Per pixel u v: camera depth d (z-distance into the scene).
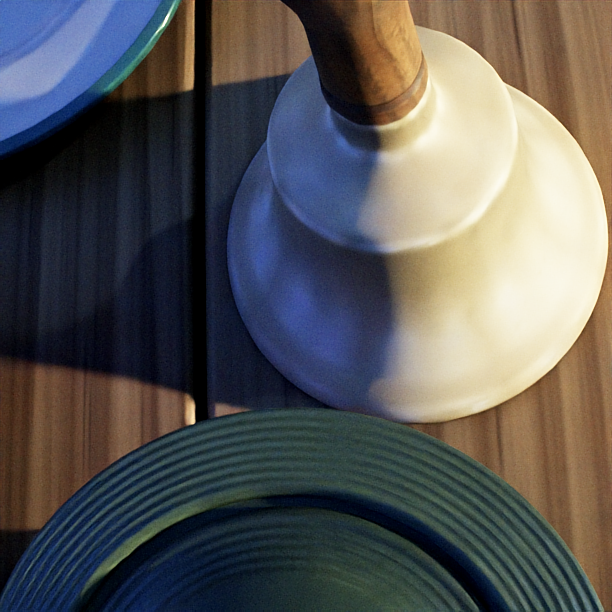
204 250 0.257
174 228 0.251
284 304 0.225
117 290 0.249
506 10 0.253
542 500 0.218
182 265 0.248
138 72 0.266
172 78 0.264
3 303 0.254
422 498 0.160
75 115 0.247
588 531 0.214
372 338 0.214
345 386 0.225
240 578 0.158
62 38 0.257
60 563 0.167
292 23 0.262
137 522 0.167
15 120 0.252
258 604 0.155
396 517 0.160
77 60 0.254
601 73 0.244
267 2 0.266
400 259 0.188
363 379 0.223
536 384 0.225
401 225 0.183
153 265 0.250
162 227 0.252
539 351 0.220
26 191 0.262
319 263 0.202
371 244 0.185
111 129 0.263
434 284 0.198
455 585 0.155
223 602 0.156
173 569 0.163
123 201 0.256
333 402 0.229
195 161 0.258
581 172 0.229
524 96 0.238
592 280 0.224
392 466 0.162
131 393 0.241
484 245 0.194
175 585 0.161
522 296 0.213
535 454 0.221
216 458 0.168
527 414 0.224
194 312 0.246
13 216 0.260
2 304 0.254
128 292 0.249
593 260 0.224
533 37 0.249
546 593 0.153
